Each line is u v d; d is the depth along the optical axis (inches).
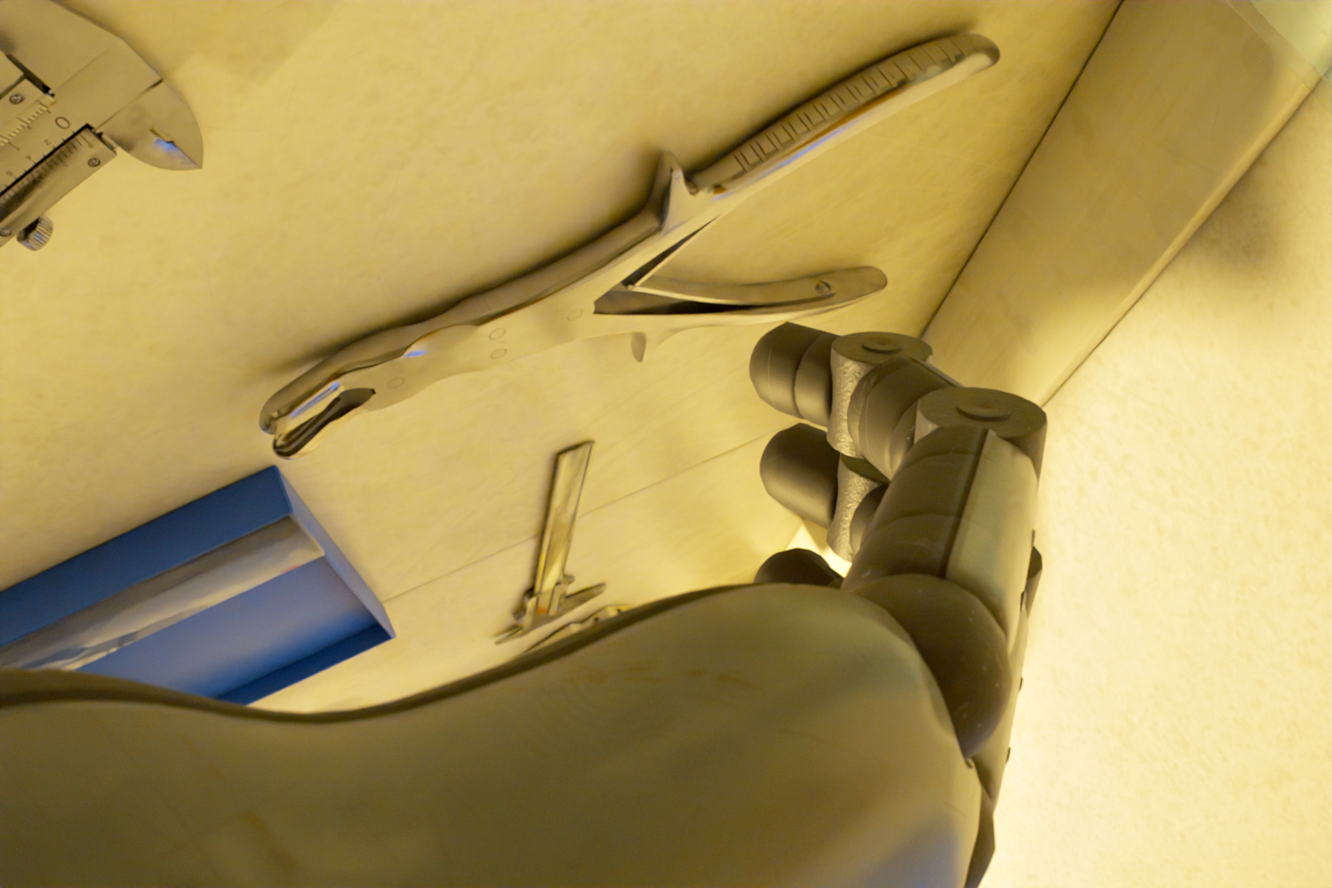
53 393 8.82
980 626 3.26
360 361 10.50
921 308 18.60
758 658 2.76
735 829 2.50
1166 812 18.71
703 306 13.26
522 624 23.11
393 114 8.20
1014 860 25.74
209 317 9.17
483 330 10.96
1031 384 17.24
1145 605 17.36
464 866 2.19
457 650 23.14
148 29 6.22
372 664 20.95
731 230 12.72
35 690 2.04
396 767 2.32
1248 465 13.97
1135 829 19.94
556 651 2.83
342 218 8.99
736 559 29.02
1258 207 12.13
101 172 7.04
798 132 10.74
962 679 3.14
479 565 18.86
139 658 14.07
